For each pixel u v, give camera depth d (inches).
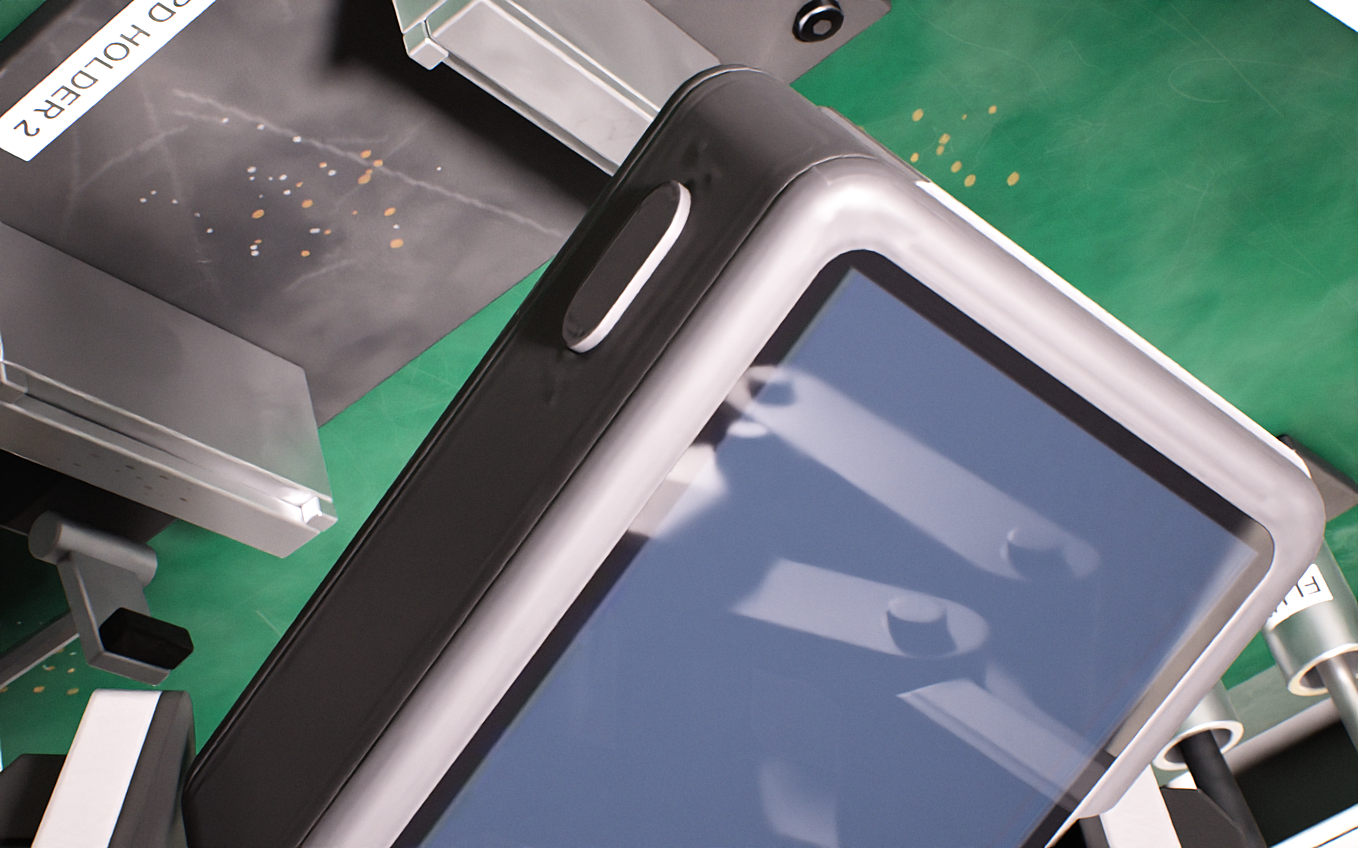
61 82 15.90
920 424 5.46
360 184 17.64
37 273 16.91
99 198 16.99
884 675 5.74
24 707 23.35
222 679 23.96
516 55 14.55
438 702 5.43
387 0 16.11
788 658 5.64
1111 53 19.29
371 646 5.82
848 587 5.60
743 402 5.30
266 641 23.56
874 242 5.23
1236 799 25.81
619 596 5.42
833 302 5.26
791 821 5.85
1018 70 19.15
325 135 17.08
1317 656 25.21
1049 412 5.56
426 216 18.17
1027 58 19.05
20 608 21.82
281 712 6.08
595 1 15.80
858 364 5.35
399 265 18.58
